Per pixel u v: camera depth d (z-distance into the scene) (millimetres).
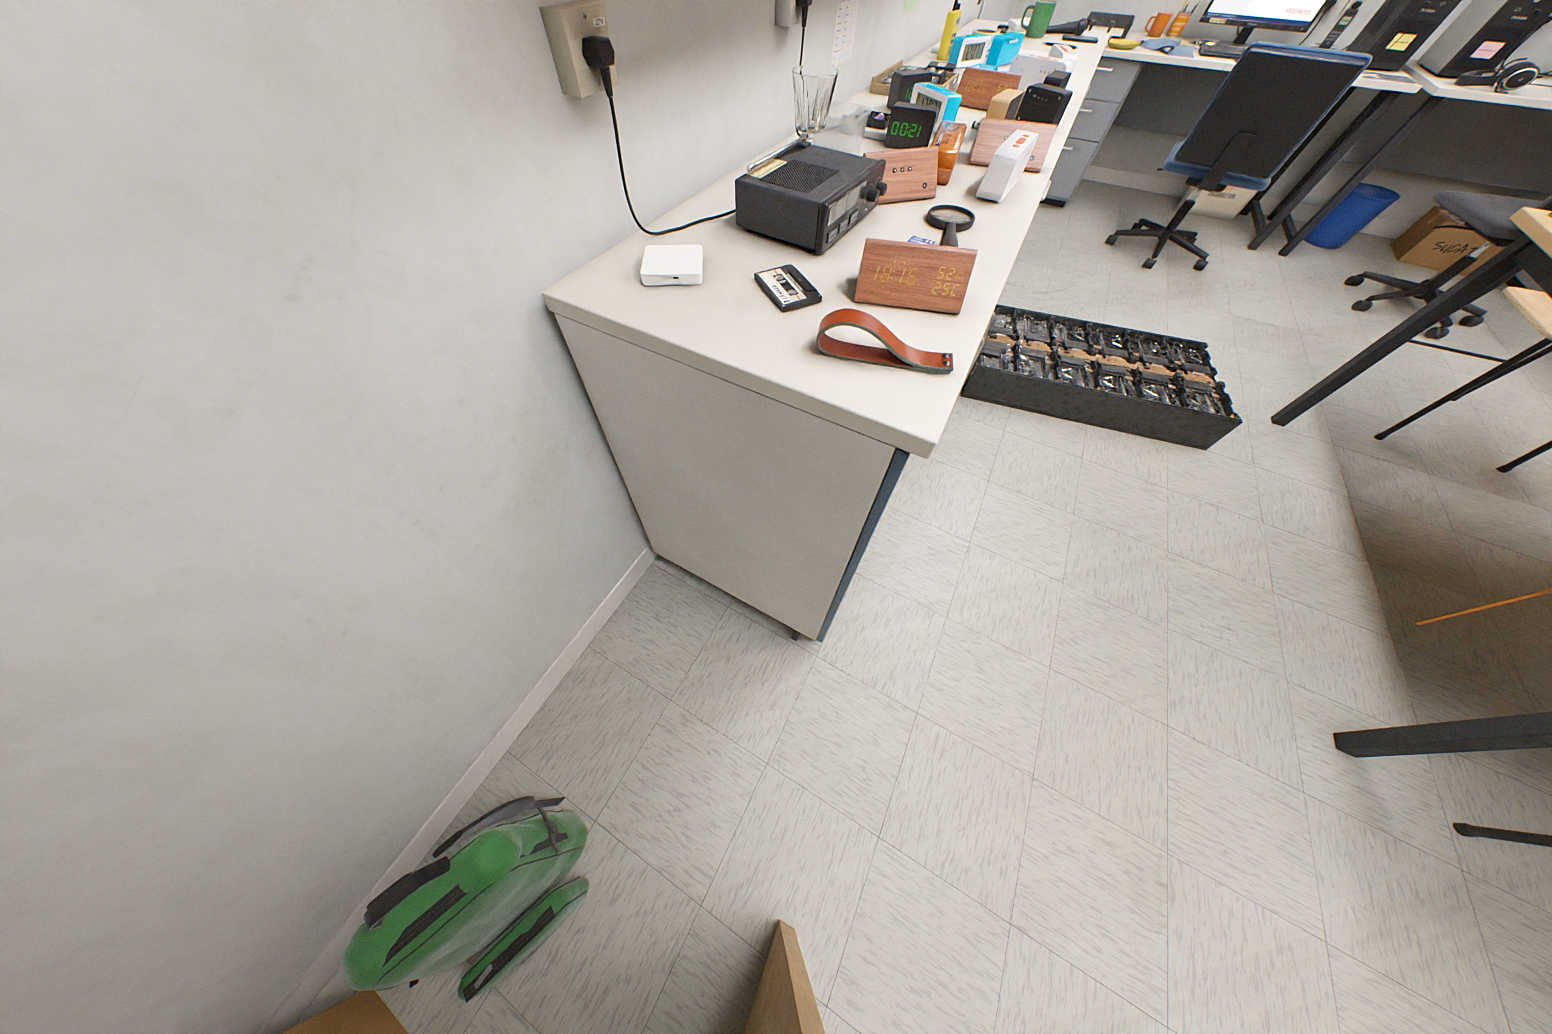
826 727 1104
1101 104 2504
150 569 403
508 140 520
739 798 1015
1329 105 1803
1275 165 1993
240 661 497
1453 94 1958
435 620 717
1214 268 2505
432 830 932
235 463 425
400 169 444
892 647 1223
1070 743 1091
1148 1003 837
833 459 566
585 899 910
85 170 298
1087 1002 836
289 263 401
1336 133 2589
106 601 387
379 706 689
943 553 1399
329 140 392
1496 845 986
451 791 941
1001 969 860
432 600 696
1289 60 1786
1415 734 966
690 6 666
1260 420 1779
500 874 656
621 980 844
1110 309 2239
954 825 992
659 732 1091
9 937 421
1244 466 1633
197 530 420
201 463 404
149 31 297
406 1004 822
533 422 728
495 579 800
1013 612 1288
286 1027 790
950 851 965
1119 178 3166
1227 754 1082
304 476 478
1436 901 929
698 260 640
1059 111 1037
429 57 428
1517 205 1951
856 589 1322
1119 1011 830
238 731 525
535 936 739
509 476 730
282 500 470
